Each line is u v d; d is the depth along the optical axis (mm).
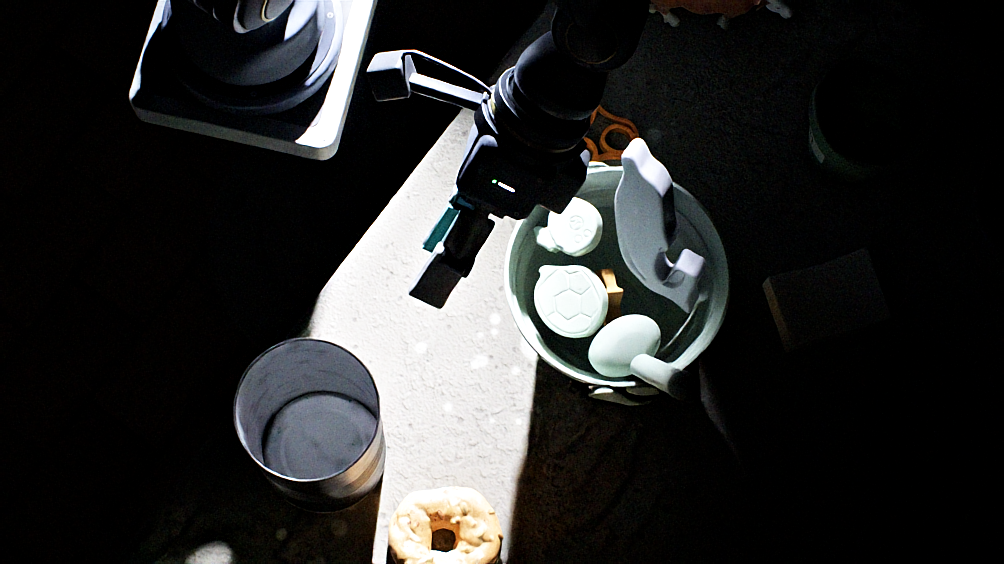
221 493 1351
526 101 1037
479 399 1378
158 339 2190
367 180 1883
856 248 1422
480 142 1051
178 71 1208
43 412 2161
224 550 1340
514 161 1049
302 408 1367
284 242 2113
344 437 1363
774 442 1380
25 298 2196
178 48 1210
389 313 1392
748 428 1382
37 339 2183
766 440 1380
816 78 1457
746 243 1419
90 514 2133
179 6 1160
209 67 1184
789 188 1432
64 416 2161
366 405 1356
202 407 2172
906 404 1358
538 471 1366
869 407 1363
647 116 1442
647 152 1248
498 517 1356
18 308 2192
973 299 1416
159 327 2194
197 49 1177
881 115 1332
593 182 1291
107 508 2135
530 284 1324
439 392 1378
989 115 1456
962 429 1363
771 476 1373
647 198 1242
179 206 2234
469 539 1327
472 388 1380
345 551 1344
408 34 2305
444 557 1327
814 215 1427
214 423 2167
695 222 1291
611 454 1372
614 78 1449
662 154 1434
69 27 2287
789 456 1378
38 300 2196
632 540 1356
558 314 1271
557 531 1355
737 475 1372
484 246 1409
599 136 1436
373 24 1561
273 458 1356
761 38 1464
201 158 2251
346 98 1236
